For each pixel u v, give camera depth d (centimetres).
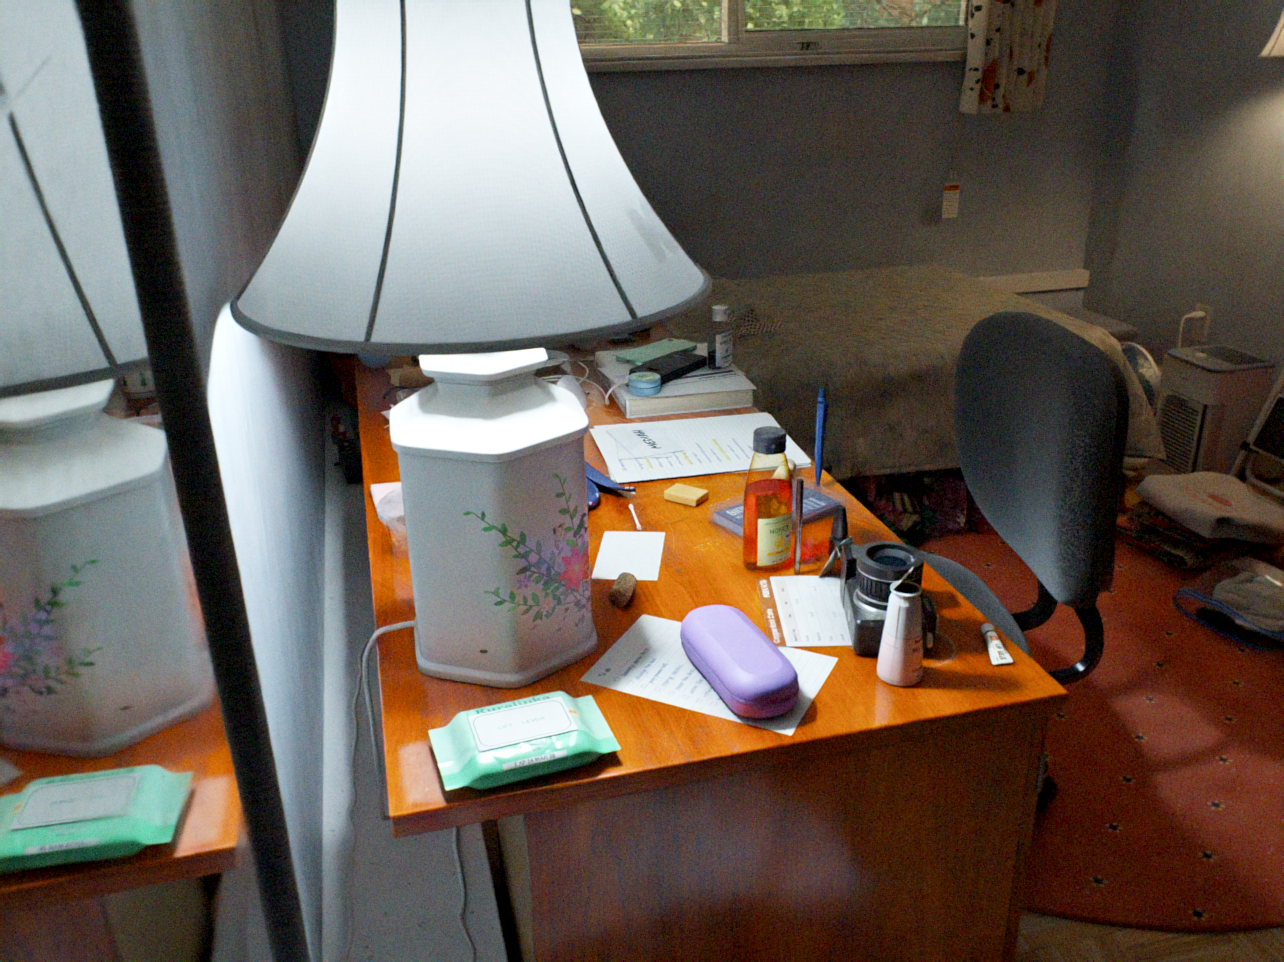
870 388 287.2
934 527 305.1
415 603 107.4
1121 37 382.0
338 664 170.8
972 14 363.1
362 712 158.9
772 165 371.3
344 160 88.0
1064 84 387.8
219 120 116.3
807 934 108.7
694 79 354.3
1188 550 283.6
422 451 99.2
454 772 92.9
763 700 99.6
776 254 383.3
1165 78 364.0
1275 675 238.4
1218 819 196.8
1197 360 317.4
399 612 120.9
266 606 106.3
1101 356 156.8
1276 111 322.5
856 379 285.5
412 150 85.3
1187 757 213.1
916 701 103.6
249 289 94.6
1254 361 314.5
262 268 94.3
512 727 95.6
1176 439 329.4
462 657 107.3
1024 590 275.1
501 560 101.9
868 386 286.9
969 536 303.7
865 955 112.0
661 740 98.8
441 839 134.1
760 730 99.9
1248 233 337.8
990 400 180.8
